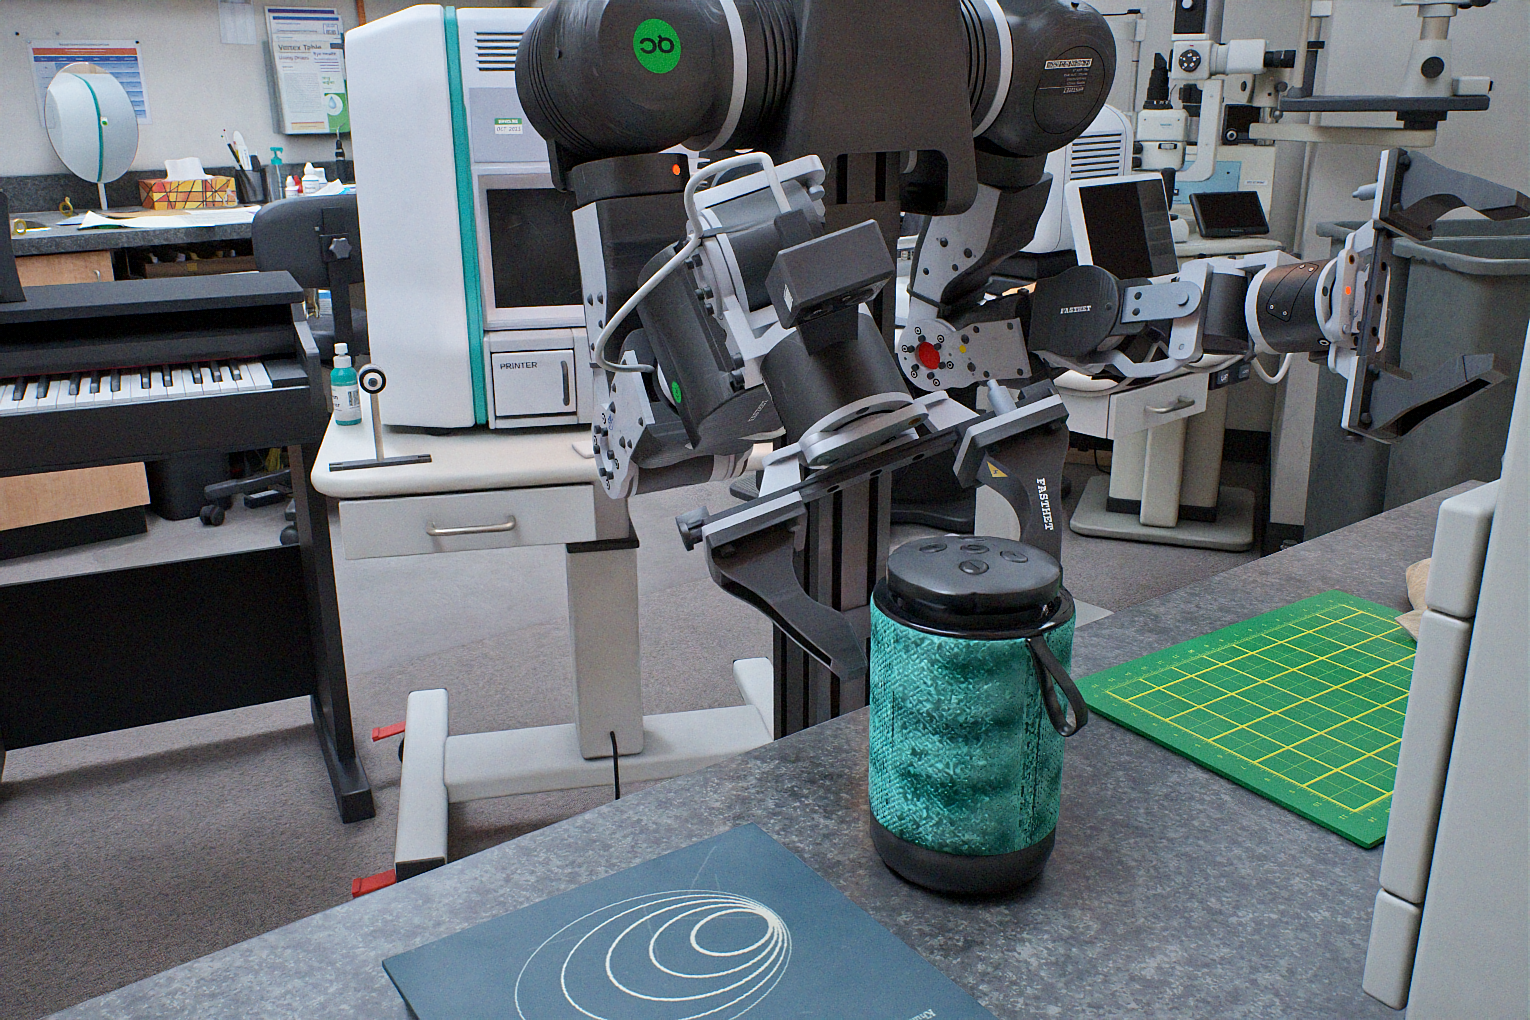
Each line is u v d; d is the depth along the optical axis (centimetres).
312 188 376.8
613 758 201.2
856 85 78.4
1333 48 289.8
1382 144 268.1
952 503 357.5
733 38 75.0
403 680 267.0
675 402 69.7
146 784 229.0
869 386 55.4
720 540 53.4
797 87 77.1
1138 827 56.7
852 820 57.4
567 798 223.3
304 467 208.4
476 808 220.6
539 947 46.3
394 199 171.9
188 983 47.6
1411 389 74.9
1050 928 50.2
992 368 98.4
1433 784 39.8
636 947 46.3
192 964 48.6
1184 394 228.8
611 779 206.9
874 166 84.2
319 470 163.9
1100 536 342.8
